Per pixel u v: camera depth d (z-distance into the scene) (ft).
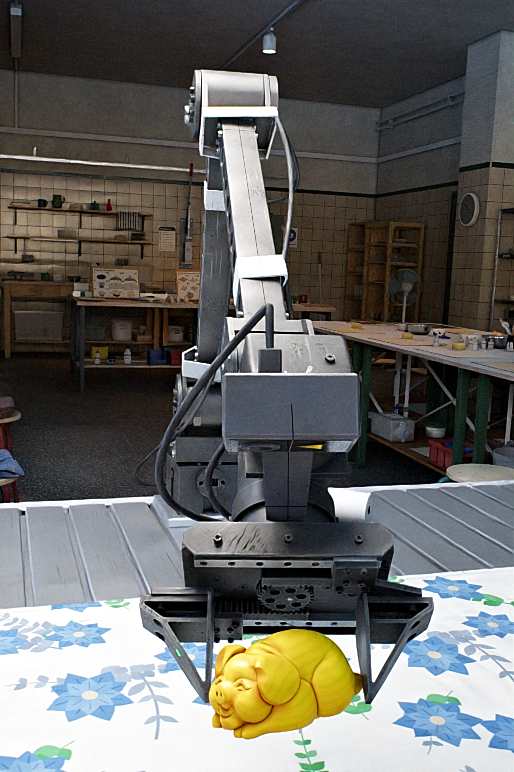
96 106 32.173
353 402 1.277
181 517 3.520
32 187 31.966
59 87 31.684
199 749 1.913
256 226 2.223
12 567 2.985
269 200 3.008
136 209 33.214
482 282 24.513
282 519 1.508
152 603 1.457
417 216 32.323
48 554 3.130
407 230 33.153
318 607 1.571
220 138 2.620
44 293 30.504
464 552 3.390
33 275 31.229
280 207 34.895
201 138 2.633
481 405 11.713
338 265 36.038
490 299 24.679
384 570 1.475
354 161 35.511
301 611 1.534
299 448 1.359
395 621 1.429
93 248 32.972
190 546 1.409
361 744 1.961
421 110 31.984
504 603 2.838
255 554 1.399
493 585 2.998
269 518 1.507
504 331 24.985
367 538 1.425
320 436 1.266
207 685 1.357
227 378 1.285
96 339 31.802
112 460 15.740
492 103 23.884
